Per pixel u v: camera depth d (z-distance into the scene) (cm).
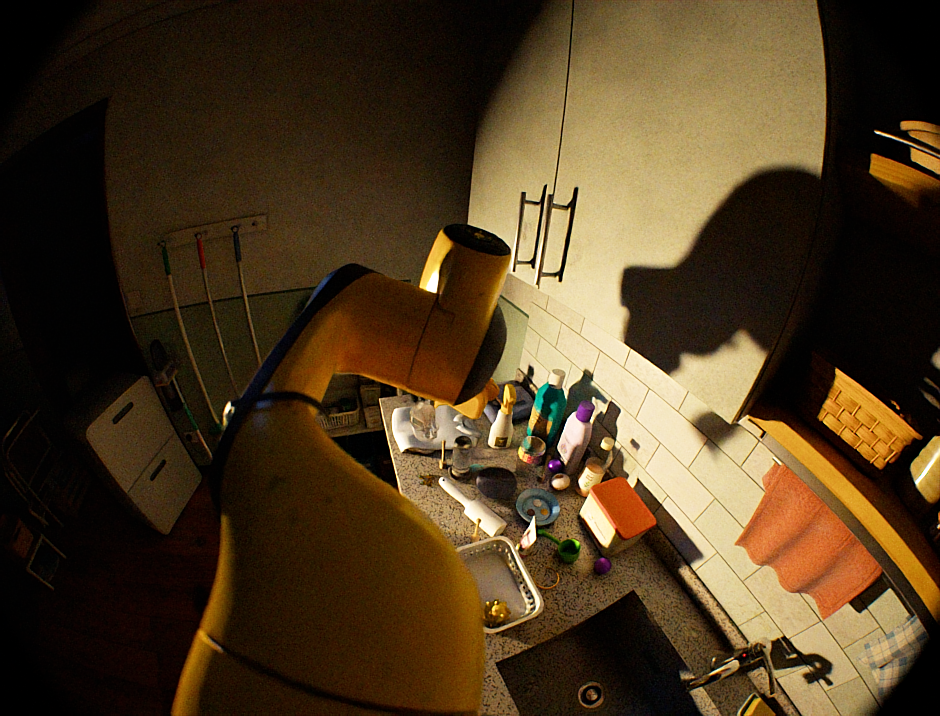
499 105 61.0
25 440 55.5
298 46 70.4
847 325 24.3
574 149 42.8
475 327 25.1
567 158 45.0
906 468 10.3
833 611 15.1
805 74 8.0
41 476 65.8
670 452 63.4
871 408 14.4
